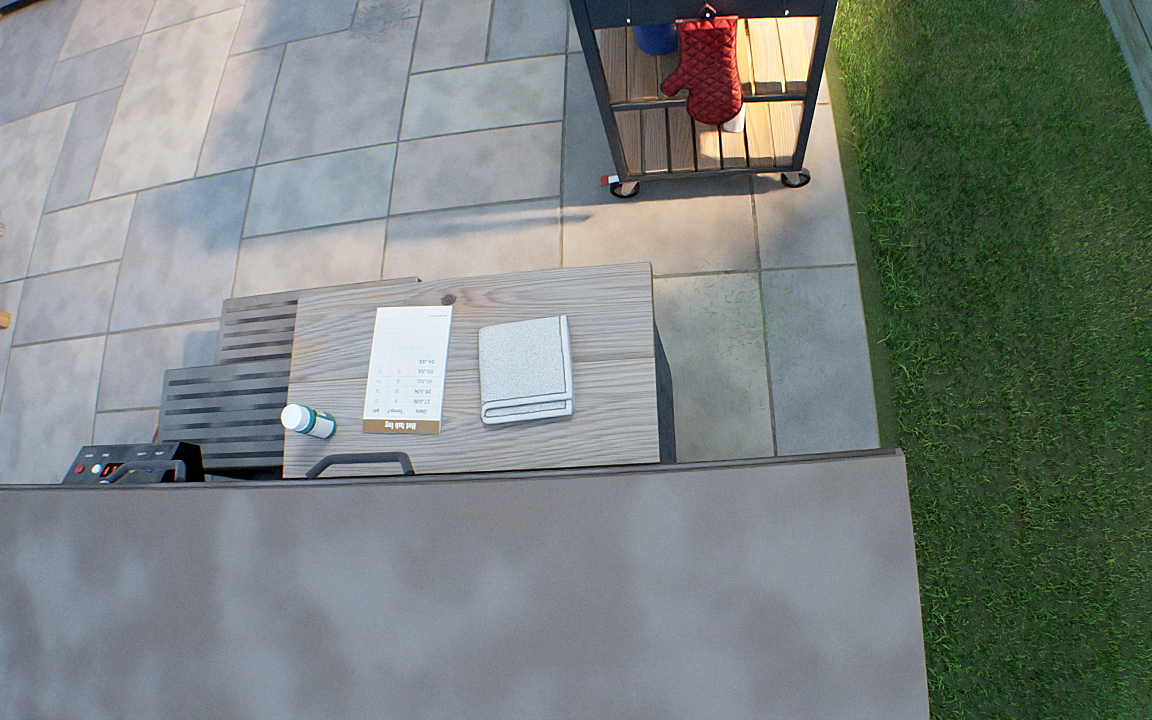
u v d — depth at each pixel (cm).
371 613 74.3
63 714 69.0
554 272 104.2
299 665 72.4
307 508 77.8
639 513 77.7
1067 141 198.3
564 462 96.9
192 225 194.7
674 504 78.0
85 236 195.3
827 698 71.6
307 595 74.8
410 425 97.9
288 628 73.6
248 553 76.1
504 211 193.0
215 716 70.1
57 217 198.0
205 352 183.3
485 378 97.1
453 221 192.5
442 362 100.3
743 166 177.7
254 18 217.6
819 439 175.6
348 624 73.9
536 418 96.8
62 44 221.8
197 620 73.6
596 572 75.8
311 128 202.6
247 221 194.4
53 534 76.3
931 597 165.1
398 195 195.0
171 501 77.9
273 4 219.0
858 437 175.7
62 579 74.5
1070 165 196.0
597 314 102.4
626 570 75.9
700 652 73.3
